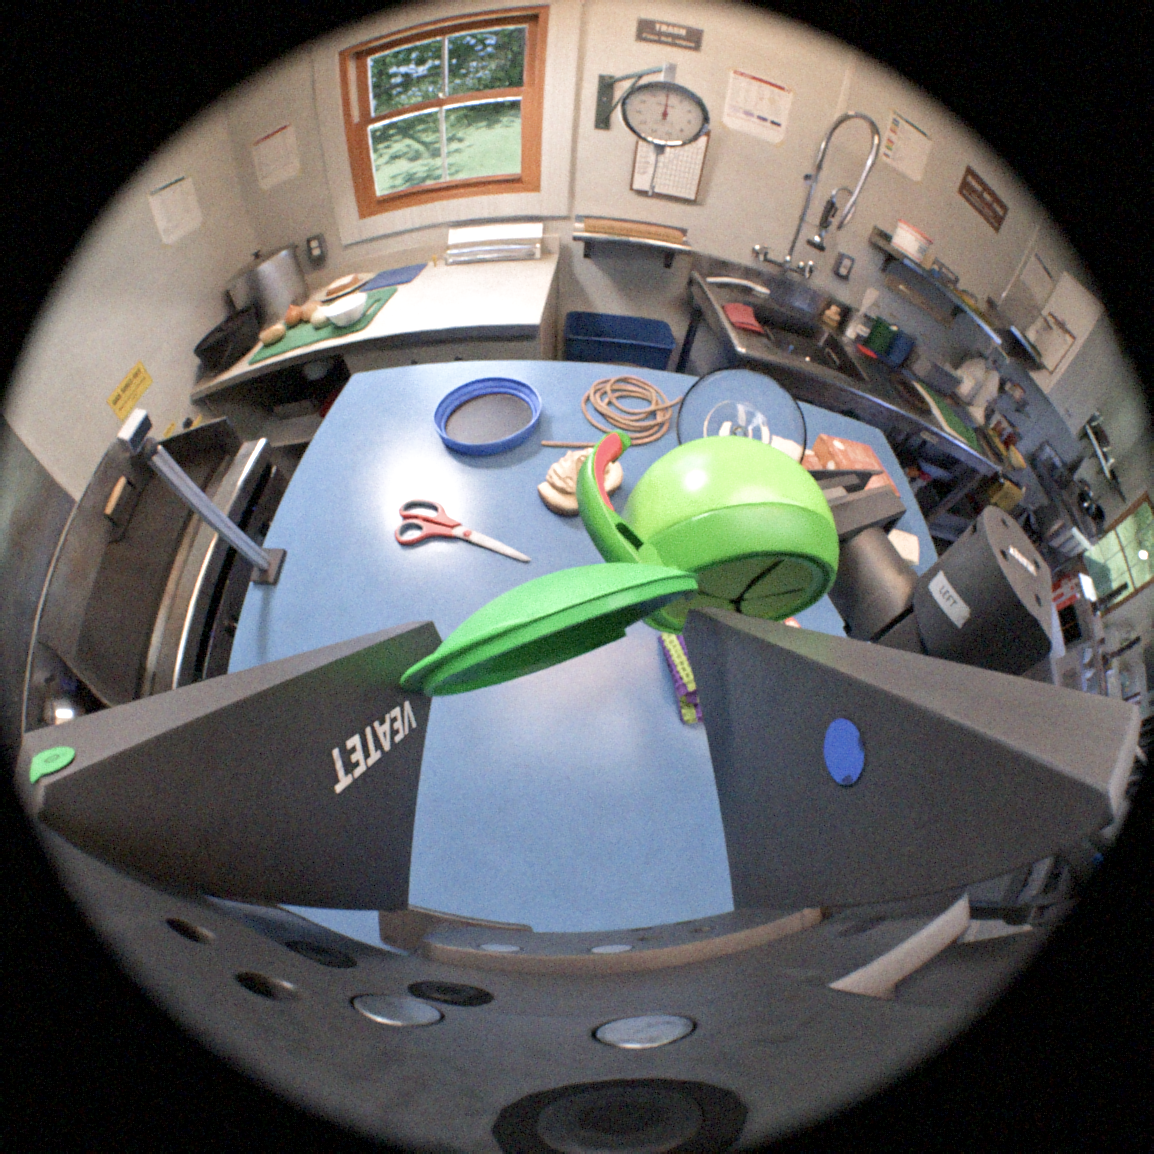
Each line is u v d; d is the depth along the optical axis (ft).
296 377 3.917
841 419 2.294
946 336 2.858
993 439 2.877
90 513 1.120
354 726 0.173
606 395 2.109
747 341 2.657
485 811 1.174
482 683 0.334
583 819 1.183
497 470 1.813
